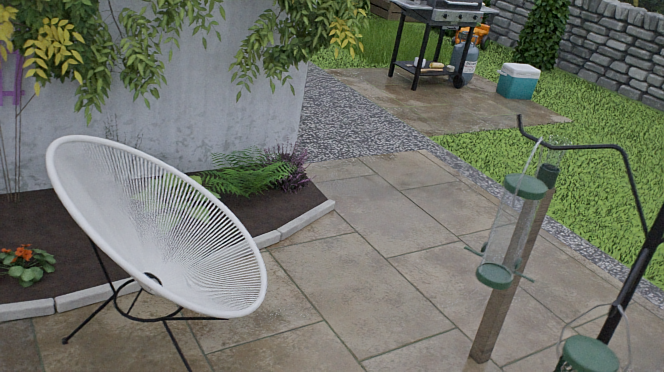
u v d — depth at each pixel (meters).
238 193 3.514
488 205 4.146
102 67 2.907
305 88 5.738
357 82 6.175
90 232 1.810
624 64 7.698
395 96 5.970
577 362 0.800
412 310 2.966
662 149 5.890
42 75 2.572
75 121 3.243
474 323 2.955
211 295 2.267
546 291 3.312
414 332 2.820
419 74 6.169
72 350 2.373
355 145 4.704
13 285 2.596
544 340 2.925
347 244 3.405
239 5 3.424
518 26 9.017
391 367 2.589
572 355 0.808
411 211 3.882
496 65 7.879
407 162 4.570
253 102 3.791
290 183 3.742
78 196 2.027
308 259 3.210
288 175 3.438
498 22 9.317
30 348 2.345
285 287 2.962
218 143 3.800
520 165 4.887
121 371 2.322
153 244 2.353
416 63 6.369
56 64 2.651
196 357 2.453
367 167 4.370
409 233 3.629
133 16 2.887
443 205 4.033
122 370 2.327
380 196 3.997
